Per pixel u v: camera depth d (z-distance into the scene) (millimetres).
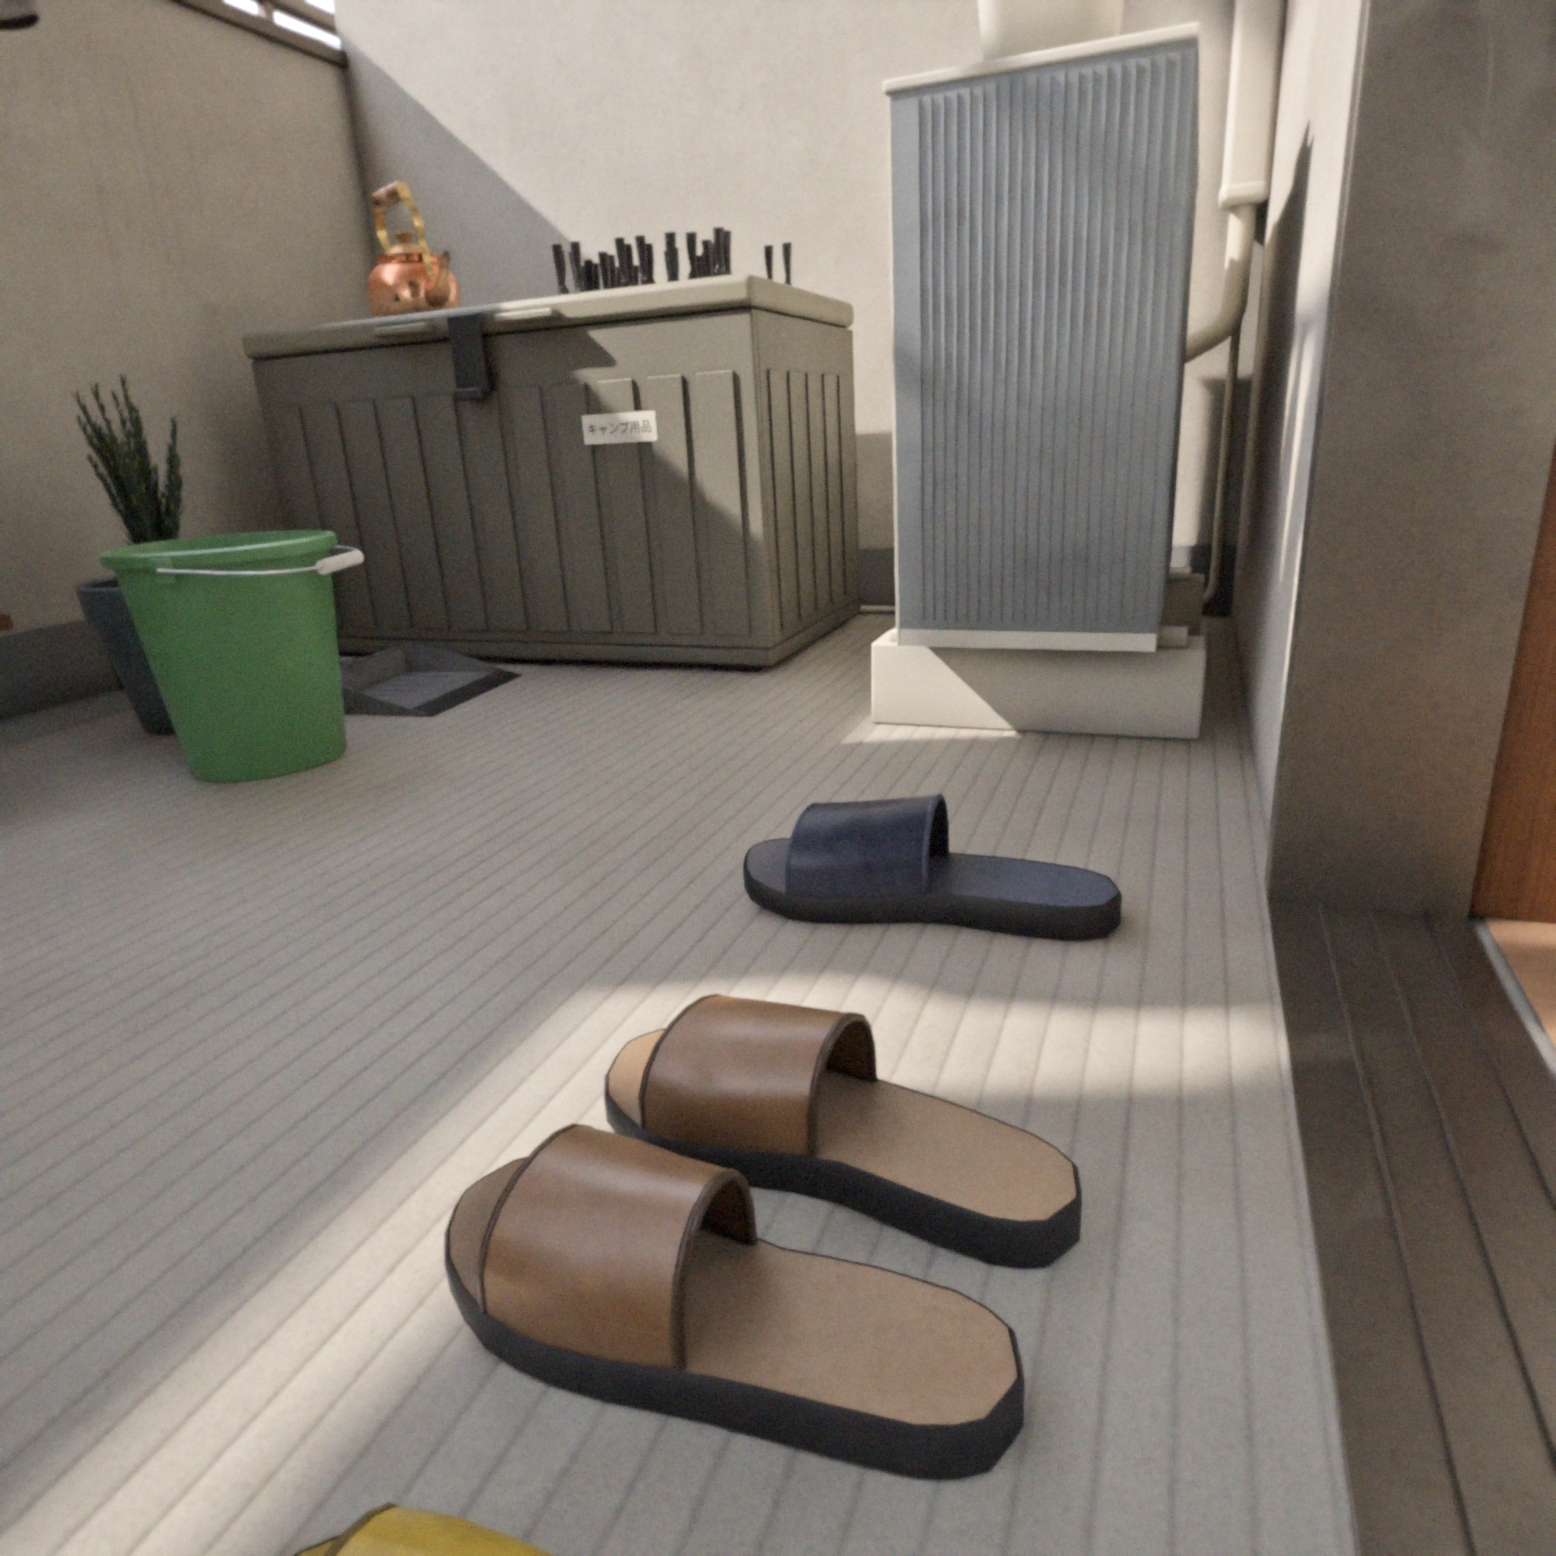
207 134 1810
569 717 1386
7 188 1515
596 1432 385
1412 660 675
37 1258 487
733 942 750
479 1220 457
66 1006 714
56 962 779
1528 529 629
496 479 1617
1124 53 908
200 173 1802
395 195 1690
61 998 726
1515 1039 581
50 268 1580
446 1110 579
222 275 1856
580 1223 401
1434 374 622
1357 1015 613
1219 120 1574
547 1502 362
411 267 1712
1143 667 1138
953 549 1104
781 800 1029
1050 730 1192
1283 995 638
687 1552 342
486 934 784
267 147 1926
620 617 1619
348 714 1470
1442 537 647
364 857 947
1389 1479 350
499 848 949
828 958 719
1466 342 611
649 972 714
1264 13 1447
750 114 1820
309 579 1173
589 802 1056
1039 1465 364
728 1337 395
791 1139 492
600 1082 595
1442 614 661
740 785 1080
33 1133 579
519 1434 387
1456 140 583
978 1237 448
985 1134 495
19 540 1565
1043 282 989
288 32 1933
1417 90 583
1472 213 591
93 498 1666
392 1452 382
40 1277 475
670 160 1897
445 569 1715
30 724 1519
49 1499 372
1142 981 668
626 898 831
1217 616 1793
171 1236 496
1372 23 581
